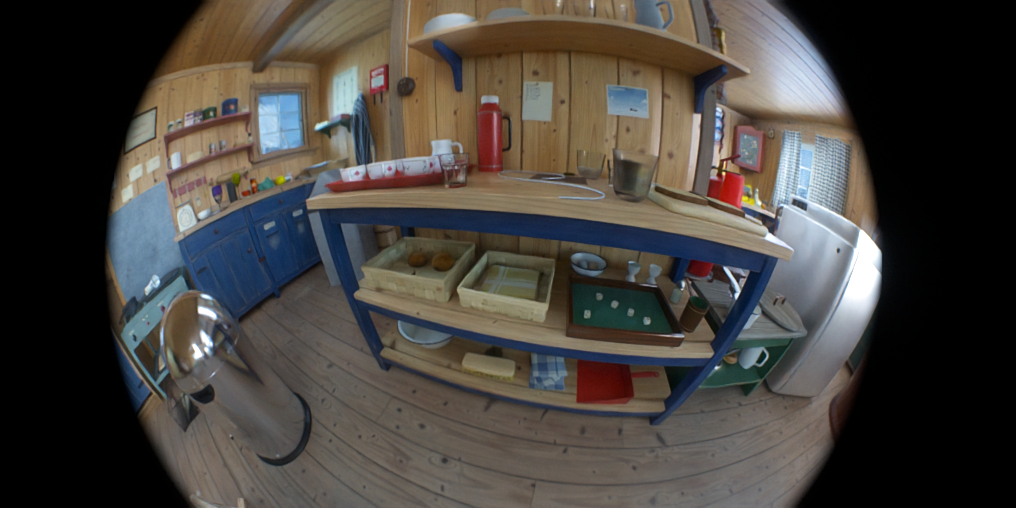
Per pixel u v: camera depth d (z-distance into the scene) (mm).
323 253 1315
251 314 1054
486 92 646
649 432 563
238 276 910
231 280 851
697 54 261
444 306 628
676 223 283
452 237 959
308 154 1761
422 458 551
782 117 816
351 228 1293
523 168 744
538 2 424
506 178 538
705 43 290
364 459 505
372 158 1665
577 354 507
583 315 562
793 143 763
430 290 624
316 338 988
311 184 1469
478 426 677
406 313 616
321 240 1271
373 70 1368
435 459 554
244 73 662
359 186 490
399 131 790
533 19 345
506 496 446
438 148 701
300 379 736
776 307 399
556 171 717
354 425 616
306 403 630
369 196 426
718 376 560
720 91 359
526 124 668
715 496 213
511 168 756
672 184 601
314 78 1453
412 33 566
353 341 1009
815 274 276
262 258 1101
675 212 292
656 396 587
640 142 580
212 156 661
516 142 710
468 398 783
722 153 2113
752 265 272
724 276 782
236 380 298
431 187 437
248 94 824
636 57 427
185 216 517
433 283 605
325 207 483
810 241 319
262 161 1251
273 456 342
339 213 523
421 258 811
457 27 393
